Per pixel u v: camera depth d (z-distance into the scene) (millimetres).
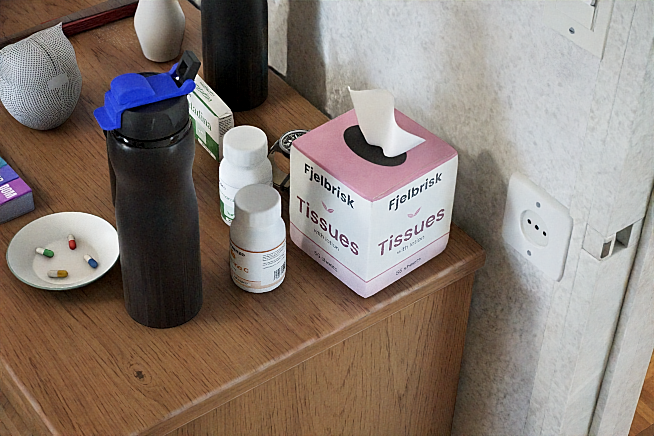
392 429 1366
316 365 1203
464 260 1239
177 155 1034
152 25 1438
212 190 1308
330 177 1144
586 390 1285
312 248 1224
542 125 1145
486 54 1172
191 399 1095
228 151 1206
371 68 1342
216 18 1334
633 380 1347
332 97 1432
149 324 1154
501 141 1204
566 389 1264
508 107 1175
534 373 1310
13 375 1112
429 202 1177
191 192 1085
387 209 1134
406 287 1207
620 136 1058
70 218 1237
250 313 1176
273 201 1145
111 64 1474
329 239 1192
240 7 1324
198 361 1129
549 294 1235
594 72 1062
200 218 1274
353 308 1184
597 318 1206
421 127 1193
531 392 1328
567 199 1156
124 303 1181
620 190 1091
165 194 1058
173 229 1082
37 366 1119
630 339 1251
